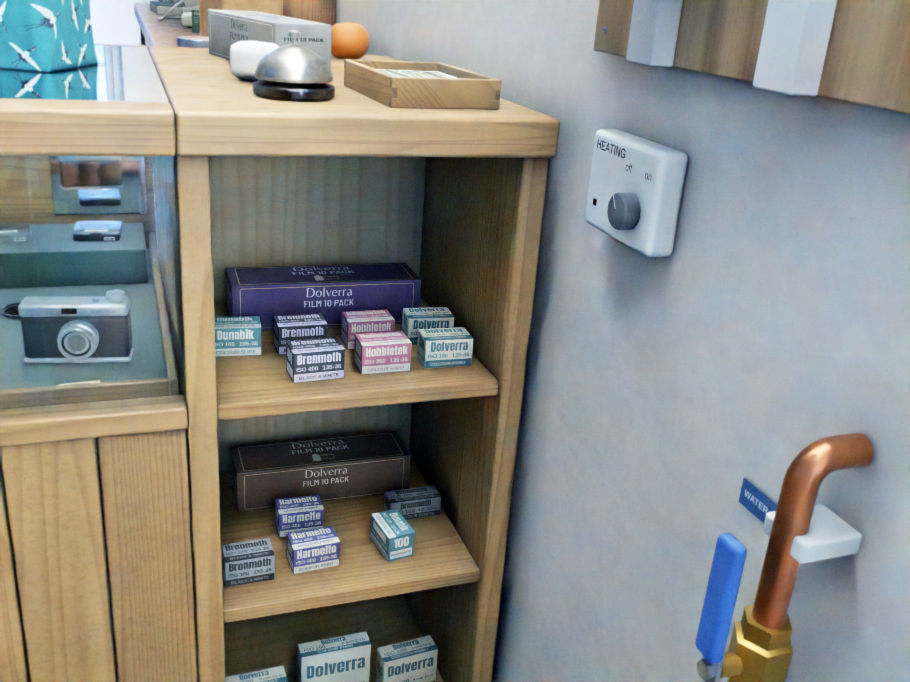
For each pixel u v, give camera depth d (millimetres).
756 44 629
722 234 707
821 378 615
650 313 813
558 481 1015
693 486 766
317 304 1132
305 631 1380
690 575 779
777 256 649
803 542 571
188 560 978
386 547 1125
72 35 1007
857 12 542
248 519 1194
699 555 764
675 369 781
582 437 953
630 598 879
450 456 1210
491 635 1166
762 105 654
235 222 1172
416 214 1252
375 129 848
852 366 588
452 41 1245
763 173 657
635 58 736
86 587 949
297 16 1844
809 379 626
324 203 1202
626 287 849
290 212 1192
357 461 1238
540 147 911
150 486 931
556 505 1024
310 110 844
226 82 996
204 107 817
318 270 1170
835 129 589
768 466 673
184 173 823
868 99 538
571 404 972
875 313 567
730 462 716
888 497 566
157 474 928
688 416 767
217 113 798
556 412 1008
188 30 1945
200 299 872
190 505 968
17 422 855
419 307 1241
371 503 1250
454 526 1212
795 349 637
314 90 894
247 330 1036
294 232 1204
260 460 1220
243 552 1067
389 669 1229
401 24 1460
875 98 533
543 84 988
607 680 934
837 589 613
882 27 525
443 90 910
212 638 1024
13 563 920
